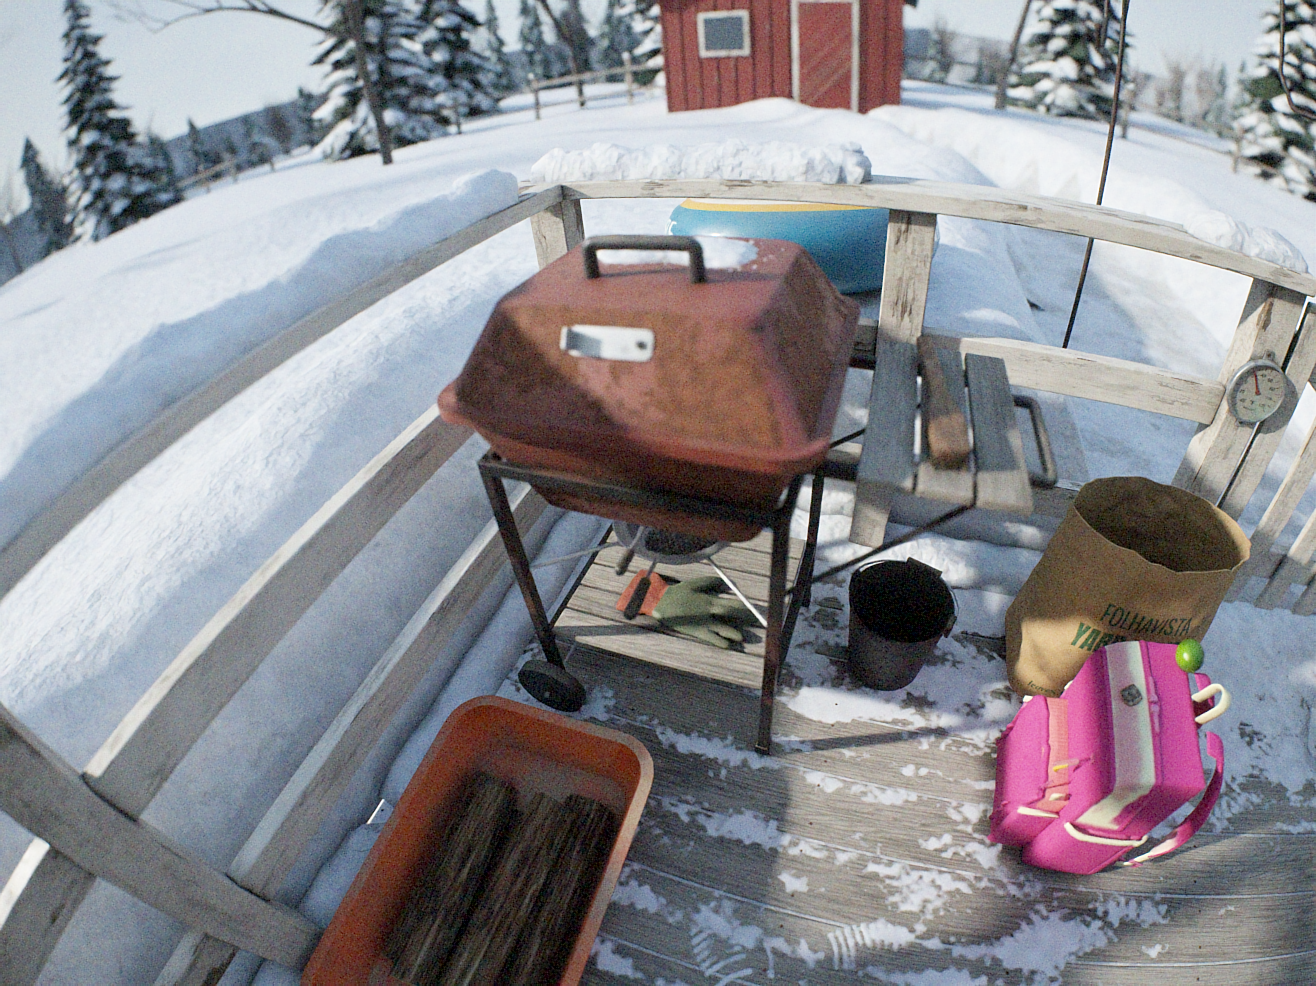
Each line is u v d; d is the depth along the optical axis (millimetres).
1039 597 1050
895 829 973
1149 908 745
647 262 812
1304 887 636
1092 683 830
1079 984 682
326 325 687
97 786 466
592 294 729
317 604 1044
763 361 640
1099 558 898
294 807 774
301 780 806
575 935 866
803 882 919
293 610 760
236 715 855
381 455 924
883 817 995
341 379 1360
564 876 901
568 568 1542
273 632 728
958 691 1181
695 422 668
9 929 297
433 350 1526
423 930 786
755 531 825
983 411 759
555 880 894
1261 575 1087
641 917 895
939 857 918
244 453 1185
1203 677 719
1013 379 1106
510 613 1392
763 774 1092
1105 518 1073
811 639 1333
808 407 667
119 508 1443
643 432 685
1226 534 885
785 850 970
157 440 496
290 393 1315
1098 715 776
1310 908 594
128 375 481
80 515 422
